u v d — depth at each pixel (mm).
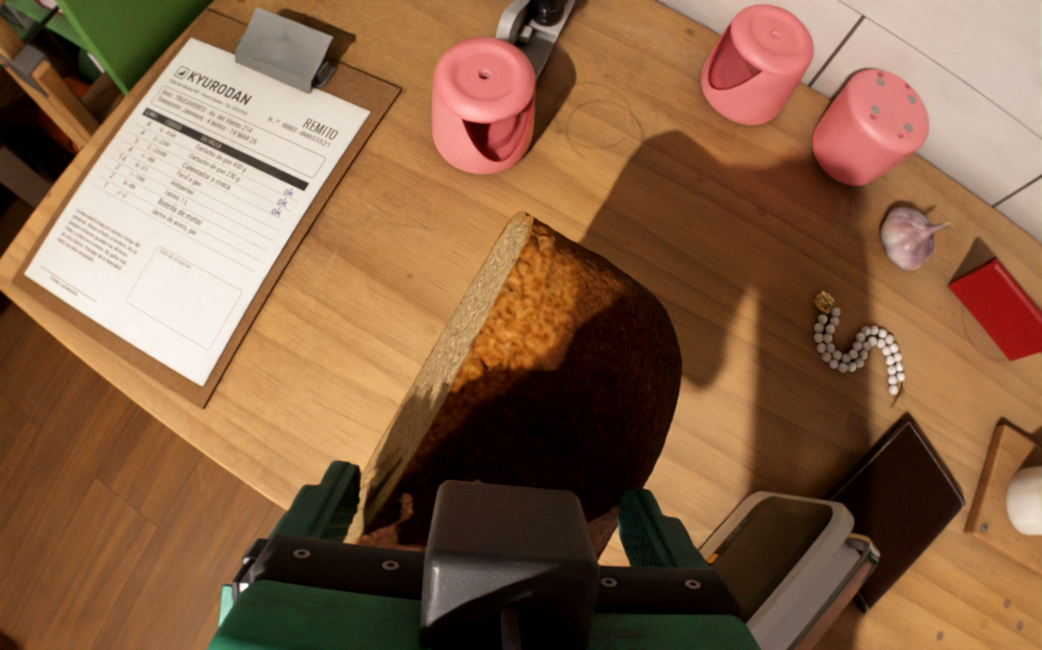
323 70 535
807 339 529
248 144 519
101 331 460
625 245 535
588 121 567
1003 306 515
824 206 570
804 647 330
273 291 491
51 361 1244
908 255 531
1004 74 483
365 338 488
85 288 466
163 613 1128
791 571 351
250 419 460
